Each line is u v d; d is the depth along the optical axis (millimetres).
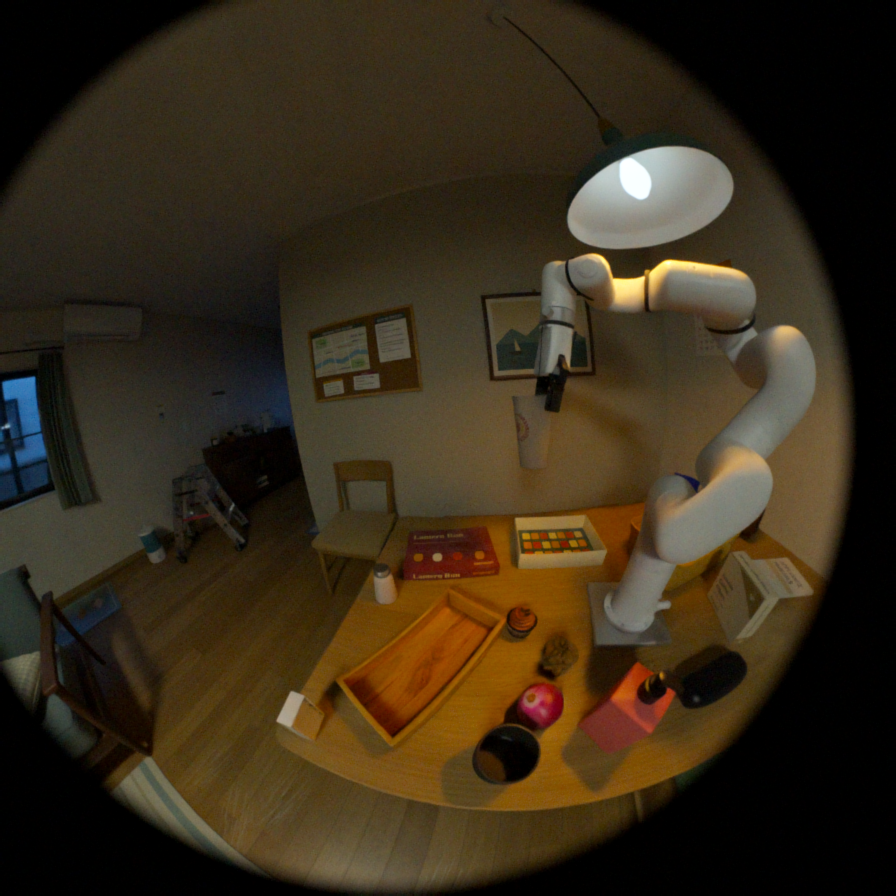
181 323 1955
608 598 308
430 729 186
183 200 629
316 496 1709
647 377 866
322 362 1443
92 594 668
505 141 608
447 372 1240
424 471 1399
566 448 1113
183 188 555
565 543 543
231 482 2294
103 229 429
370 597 504
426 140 662
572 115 326
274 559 1584
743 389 307
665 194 143
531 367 1080
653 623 202
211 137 368
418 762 133
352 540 1154
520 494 1246
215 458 2196
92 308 847
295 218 1160
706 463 154
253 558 1578
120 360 1308
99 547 947
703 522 124
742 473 86
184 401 2079
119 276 846
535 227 897
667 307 197
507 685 235
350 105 430
